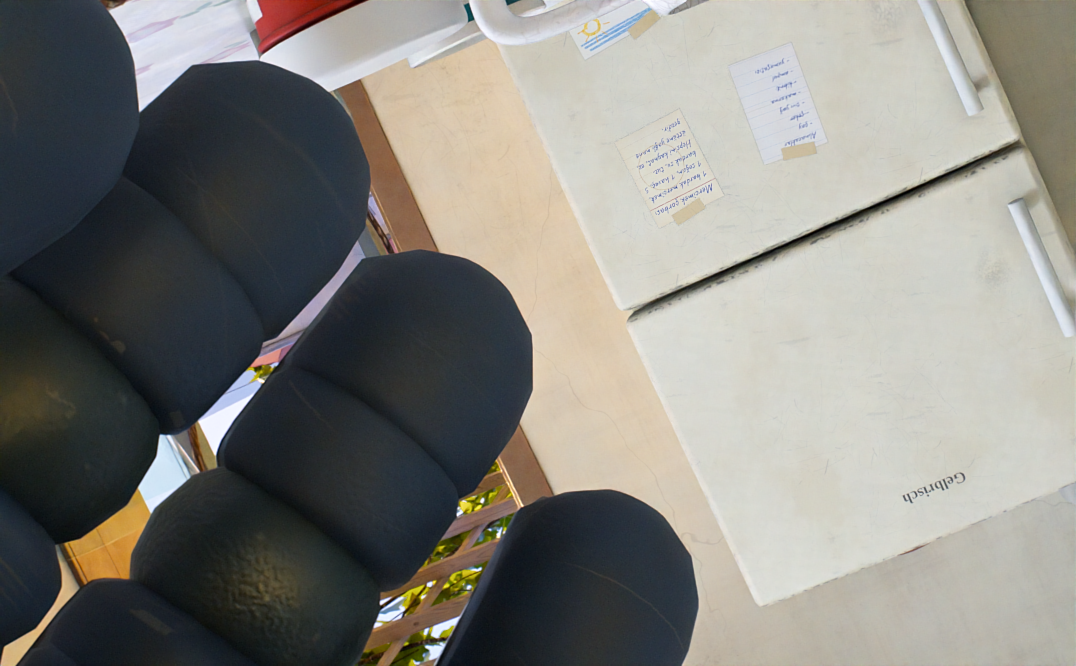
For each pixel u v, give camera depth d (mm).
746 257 1963
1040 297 1922
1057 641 2622
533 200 2659
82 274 65
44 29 54
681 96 1951
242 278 69
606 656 82
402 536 79
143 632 70
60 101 54
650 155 1961
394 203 2681
